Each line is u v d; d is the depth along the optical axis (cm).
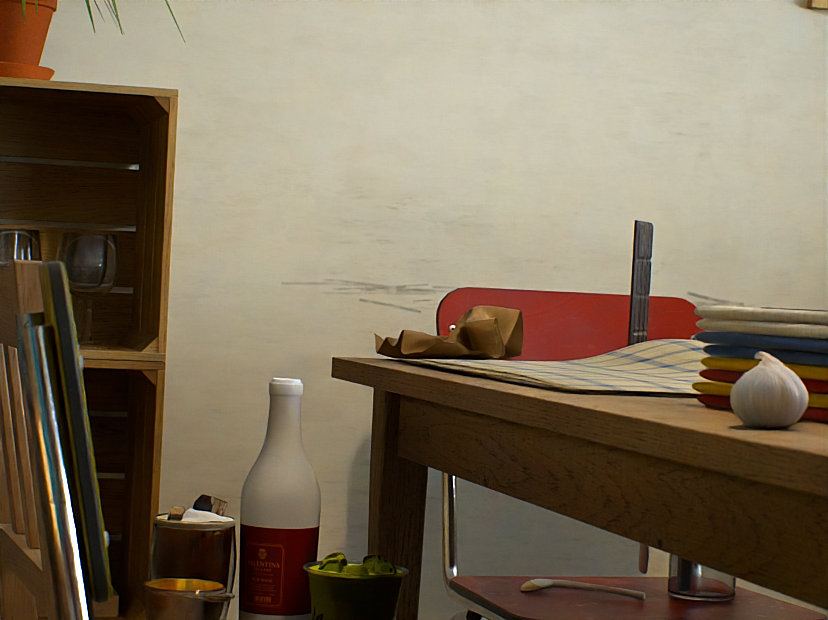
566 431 155.2
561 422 156.4
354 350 305.8
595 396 168.4
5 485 205.7
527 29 311.8
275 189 302.1
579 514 168.2
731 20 320.5
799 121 323.9
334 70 304.0
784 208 323.5
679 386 179.6
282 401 207.1
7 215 290.7
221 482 300.9
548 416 159.4
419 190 307.9
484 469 194.1
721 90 320.3
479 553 311.6
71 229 293.1
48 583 169.0
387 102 306.3
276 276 302.4
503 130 311.1
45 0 269.9
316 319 304.1
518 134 311.7
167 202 268.2
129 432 292.6
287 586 205.2
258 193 301.4
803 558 128.3
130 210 295.3
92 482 114.6
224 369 300.7
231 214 300.5
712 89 319.9
